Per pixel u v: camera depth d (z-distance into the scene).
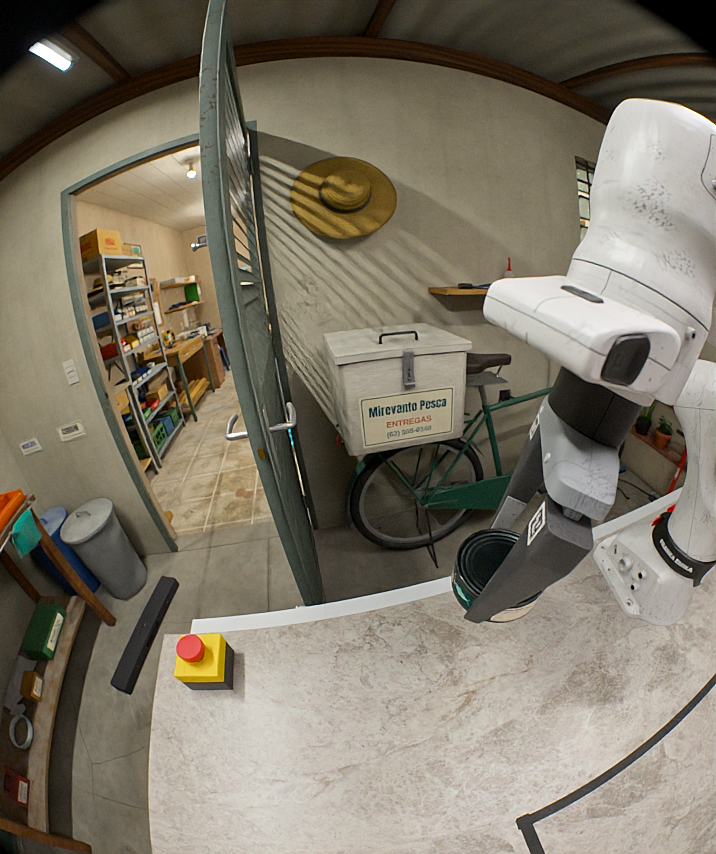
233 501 2.173
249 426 0.583
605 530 0.553
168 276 3.848
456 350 0.976
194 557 1.730
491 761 0.261
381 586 1.518
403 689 0.364
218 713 0.331
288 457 1.261
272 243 1.099
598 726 0.258
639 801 0.137
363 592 1.496
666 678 0.272
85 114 0.420
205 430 3.248
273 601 1.472
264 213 1.024
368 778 0.262
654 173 0.064
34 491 1.325
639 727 0.231
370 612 0.475
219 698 0.351
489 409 1.345
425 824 0.203
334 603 0.497
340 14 0.376
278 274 1.173
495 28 0.383
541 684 0.335
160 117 0.631
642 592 0.377
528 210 1.173
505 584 0.178
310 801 0.235
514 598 0.185
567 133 0.914
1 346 0.886
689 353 0.099
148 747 0.776
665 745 0.188
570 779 0.210
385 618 0.464
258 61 0.569
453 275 1.310
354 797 0.241
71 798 0.401
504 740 0.281
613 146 0.075
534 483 0.259
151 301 2.634
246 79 0.630
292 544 0.751
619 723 0.249
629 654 0.330
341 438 1.625
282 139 0.856
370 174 0.994
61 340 1.022
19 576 1.004
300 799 0.237
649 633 0.345
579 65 0.458
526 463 0.253
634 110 0.050
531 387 1.700
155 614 1.311
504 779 0.236
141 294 2.859
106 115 0.504
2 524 0.694
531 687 0.335
